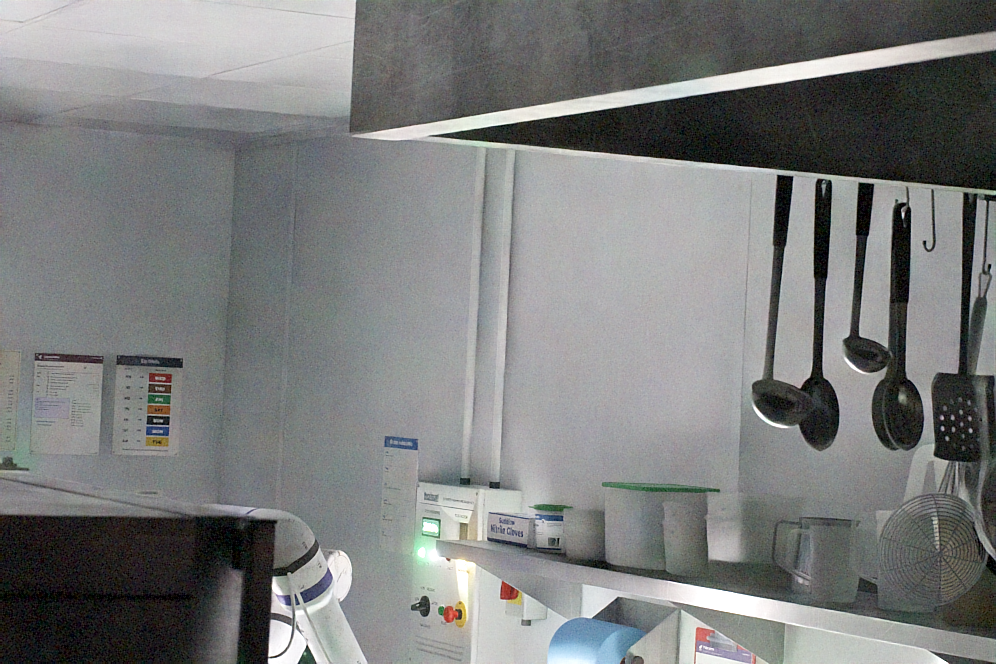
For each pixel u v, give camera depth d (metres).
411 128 2.861
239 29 5.212
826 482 4.868
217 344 7.775
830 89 3.292
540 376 5.937
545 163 5.971
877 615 4.223
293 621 4.730
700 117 3.205
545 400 5.908
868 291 4.778
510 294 6.096
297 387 7.257
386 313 6.734
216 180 7.772
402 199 6.682
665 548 5.378
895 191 4.718
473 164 6.314
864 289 4.790
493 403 6.146
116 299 7.631
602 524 5.637
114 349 7.629
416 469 6.503
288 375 7.322
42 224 7.529
